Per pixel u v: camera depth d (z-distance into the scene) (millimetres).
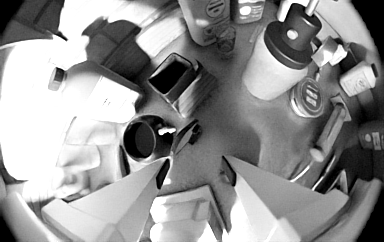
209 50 294
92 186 367
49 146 272
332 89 195
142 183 53
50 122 234
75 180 392
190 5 165
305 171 214
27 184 207
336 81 187
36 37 61
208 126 283
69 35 137
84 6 111
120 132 341
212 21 215
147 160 246
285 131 239
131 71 319
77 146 363
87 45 191
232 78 277
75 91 150
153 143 299
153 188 60
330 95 198
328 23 114
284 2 164
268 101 253
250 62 267
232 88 276
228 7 192
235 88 274
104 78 185
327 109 202
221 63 285
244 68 271
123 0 157
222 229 239
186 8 179
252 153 256
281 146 239
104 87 194
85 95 169
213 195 269
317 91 178
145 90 329
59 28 106
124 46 254
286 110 240
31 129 175
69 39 144
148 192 53
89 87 167
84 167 382
